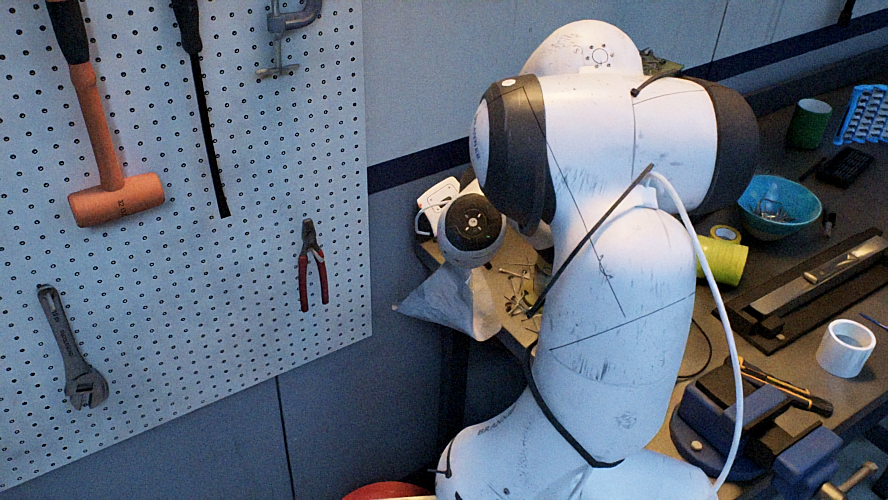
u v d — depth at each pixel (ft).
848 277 4.553
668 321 1.694
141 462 4.544
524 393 2.072
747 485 3.415
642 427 1.863
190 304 4.004
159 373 4.139
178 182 3.576
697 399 3.476
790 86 6.265
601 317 1.694
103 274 3.616
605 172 1.748
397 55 3.993
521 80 1.806
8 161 3.089
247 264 4.074
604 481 2.110
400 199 4.575
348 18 3.613
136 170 3.424
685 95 1.801
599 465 1.891
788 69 6.280
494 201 1.855
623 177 1.756
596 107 1.747
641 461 2.166
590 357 1.750
